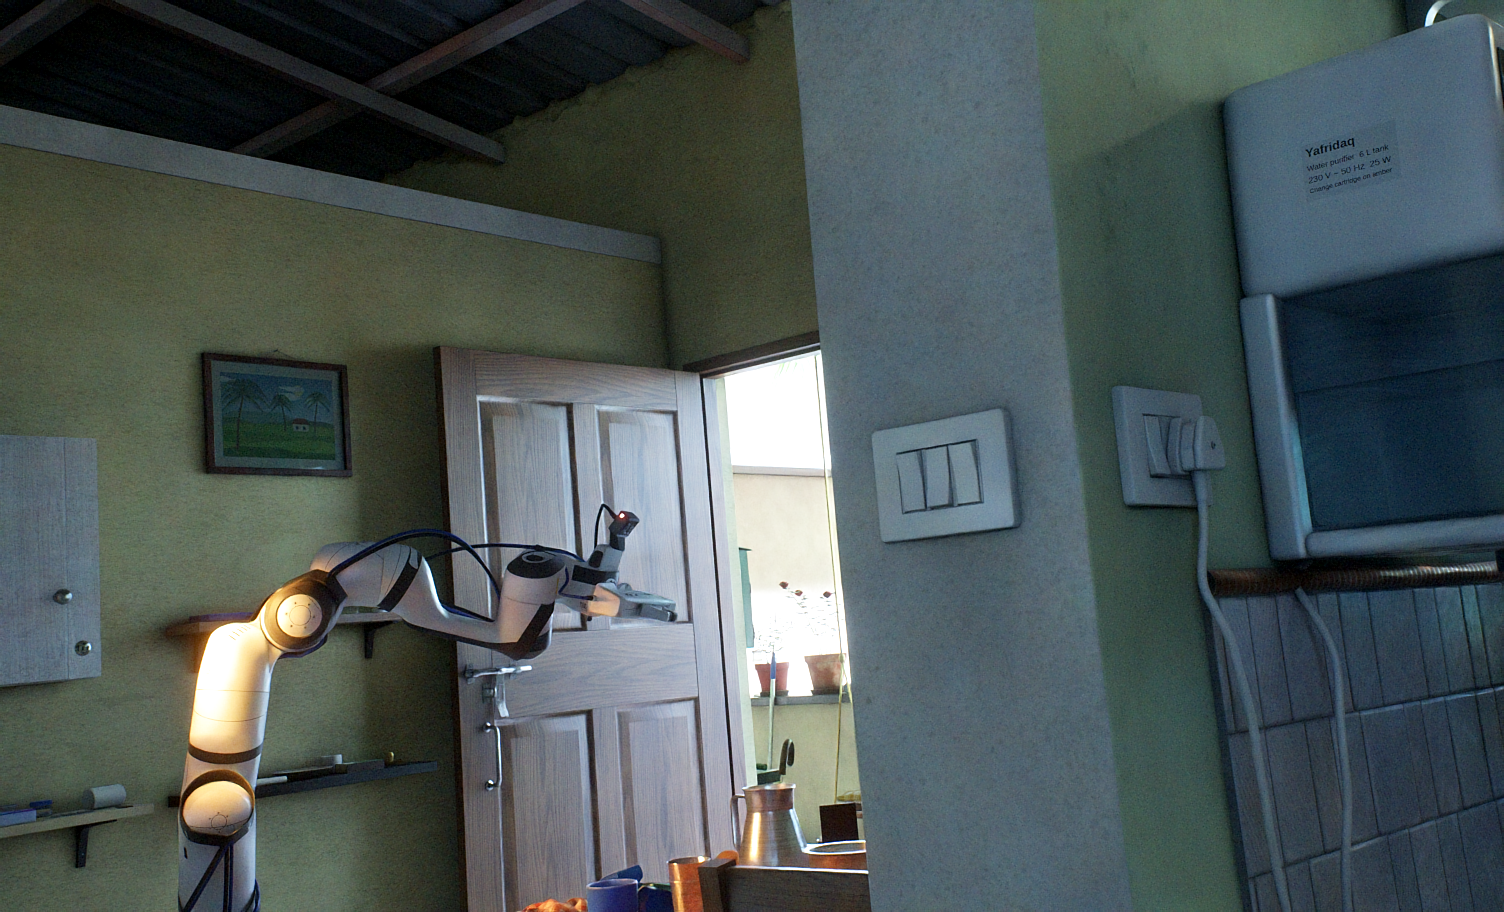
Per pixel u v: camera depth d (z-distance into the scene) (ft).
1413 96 3.968
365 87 17.521
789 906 6.298
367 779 12.735
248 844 8.154
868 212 3.975
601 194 17.656
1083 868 3.498
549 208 18.263
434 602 8.801
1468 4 5.675
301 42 17.033
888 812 3.862
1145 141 3.993
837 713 23.958
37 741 11.502
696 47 16.707
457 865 13.921
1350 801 4.007
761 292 15.938
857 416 3.973
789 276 15.687
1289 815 3.961
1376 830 4.312
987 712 3.677
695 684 15.748
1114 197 3.835
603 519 15.190
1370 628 4.498
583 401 15.177
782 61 15.866
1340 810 4.173
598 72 17.443
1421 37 3.970
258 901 8.274
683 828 15.362
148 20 15.849
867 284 3.968
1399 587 4.709
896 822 3.845
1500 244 3.846
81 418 12.047
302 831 12.883
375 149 19.664
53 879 11.464
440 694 14.029
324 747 13.124
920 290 3.854
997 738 3.657
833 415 4.026
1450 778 4.730
